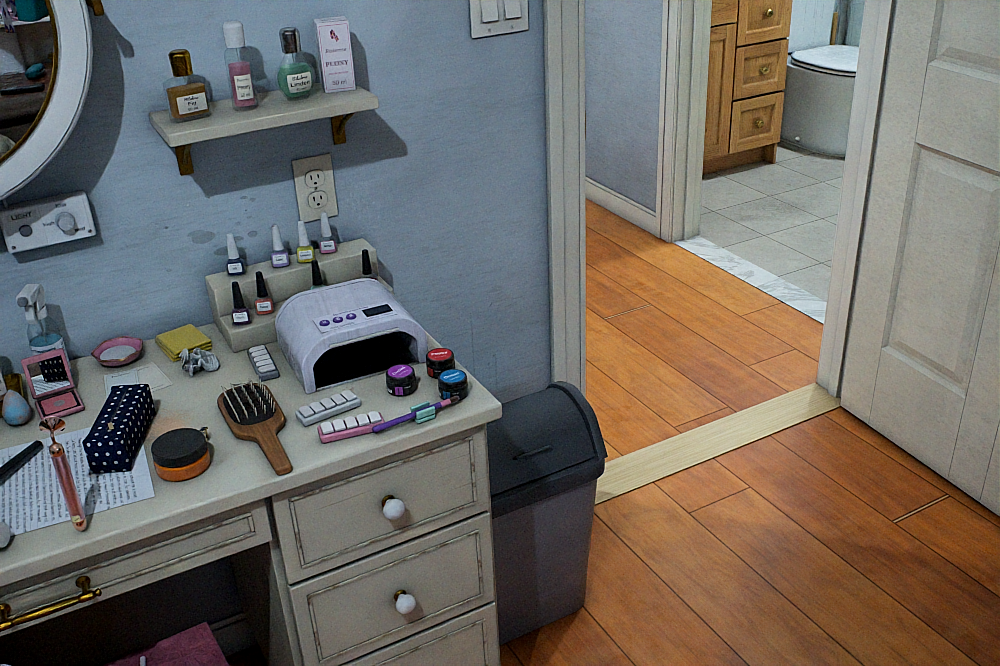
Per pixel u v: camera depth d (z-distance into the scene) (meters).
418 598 1.525
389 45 1.666
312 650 1.462
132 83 1.491
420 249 1.861
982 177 2.107
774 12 4.120
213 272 1.680
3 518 1.235
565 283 2.051
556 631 2.044
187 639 1.439
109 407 1.355
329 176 1.705
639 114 3.734
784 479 2.457
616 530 2.316
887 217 2.382
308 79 1.525
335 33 1.531
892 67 2.254
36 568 1.173
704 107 3.568
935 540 2.234
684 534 2.293
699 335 3.122
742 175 4.386
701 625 2.040
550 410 1.903
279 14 1.556
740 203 4.093
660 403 2.787
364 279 1.606
